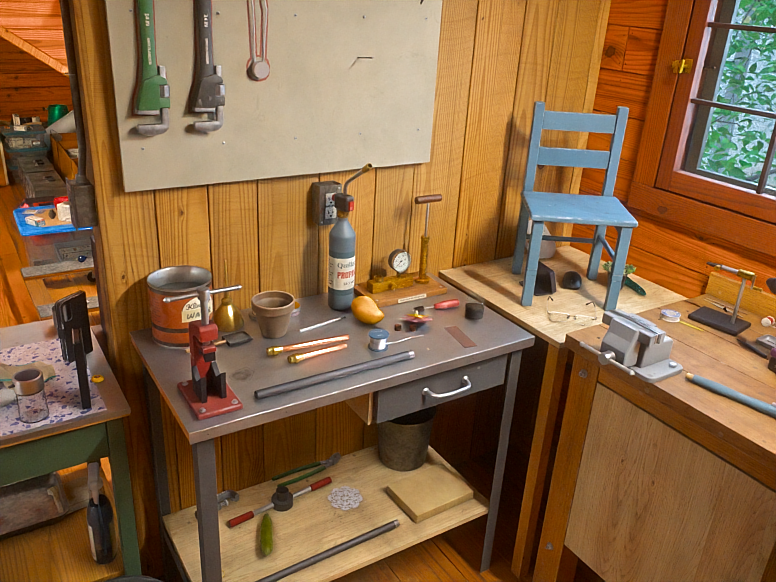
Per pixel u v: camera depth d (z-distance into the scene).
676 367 1.677
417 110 1.989
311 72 1.775
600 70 2.361
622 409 1.762
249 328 1.860
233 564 1.892
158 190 1.712
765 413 1.531
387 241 2.150
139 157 1.626
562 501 2.019
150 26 1.515
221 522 2.034
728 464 1.530
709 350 1.799
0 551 1.881
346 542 1.961
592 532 1.934
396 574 2.220
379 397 1.705
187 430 1.434
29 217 4.093
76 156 5.667
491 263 2.392
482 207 2.309
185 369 1.652
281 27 1.690
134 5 1.501
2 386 1.686
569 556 2.098
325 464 2.285
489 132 2.205
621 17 2.254
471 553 2.319
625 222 1.953
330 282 1.960
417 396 1.776
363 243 2.104
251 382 1.615
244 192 1.836
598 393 1.823
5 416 1.576
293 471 2.245
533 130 2.119
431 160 2.124
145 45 1.523
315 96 1.805
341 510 2.107
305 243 1.995
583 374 1.845
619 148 2.127
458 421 2.655
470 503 2.166
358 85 1.860
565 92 2.314
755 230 1.978
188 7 1.561
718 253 2.108
